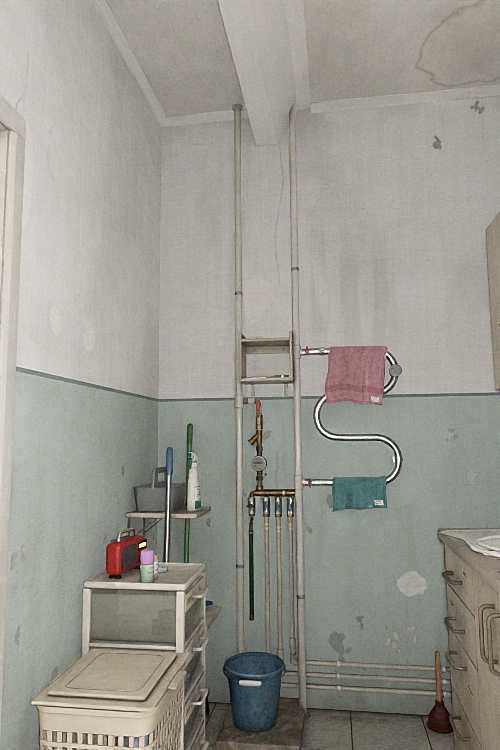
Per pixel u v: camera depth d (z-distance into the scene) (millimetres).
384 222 2698
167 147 2912
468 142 2683
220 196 2837
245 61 2207
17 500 1514
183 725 1741
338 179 2757
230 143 2863
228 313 2760
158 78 2595
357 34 2324
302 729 2256
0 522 1412
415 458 2550
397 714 2428
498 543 1646
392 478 2468
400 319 2633
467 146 2682
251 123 2639
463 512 2493
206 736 2260
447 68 2542
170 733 1532
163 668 1571
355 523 2555
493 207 2630
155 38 2337
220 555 2628
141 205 2584
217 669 2570
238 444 2605
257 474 2583
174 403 2746
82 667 1583
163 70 2540
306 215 2759
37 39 1684
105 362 2128
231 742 2142
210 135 2884
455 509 2499
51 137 1754
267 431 2663
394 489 2547
